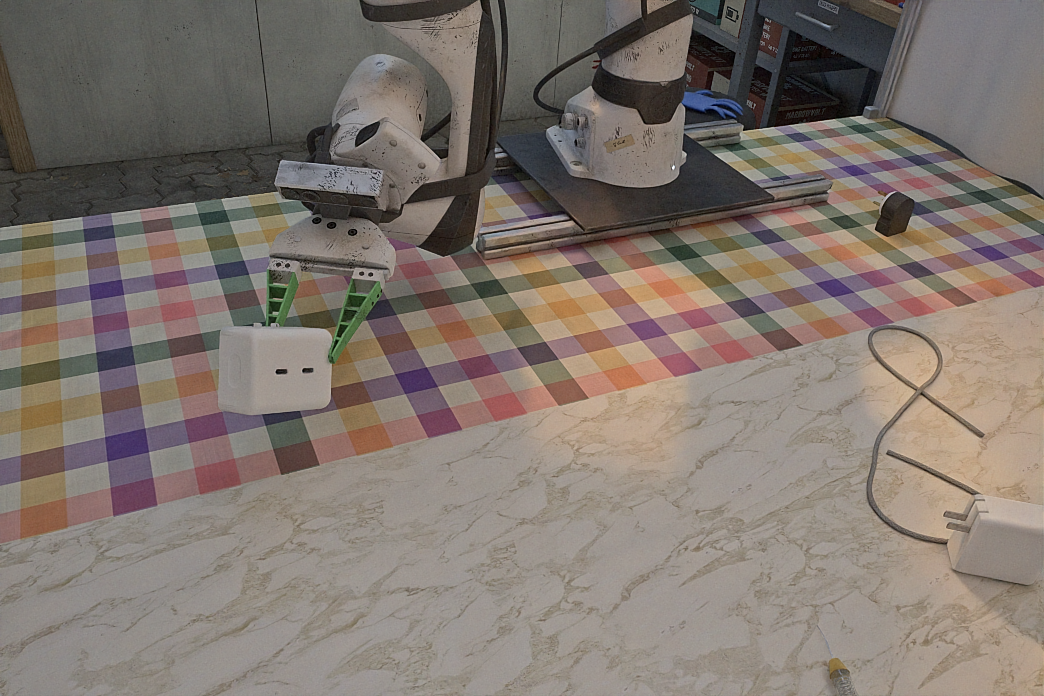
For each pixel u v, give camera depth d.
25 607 0.635
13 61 2.911
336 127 0.801
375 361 0.897
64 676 0.593
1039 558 0.688
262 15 3.142
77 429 0.789
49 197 2.976
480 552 0.703
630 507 0.754
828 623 0.669
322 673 0.607
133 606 0.641
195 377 0.858
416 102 0.854
